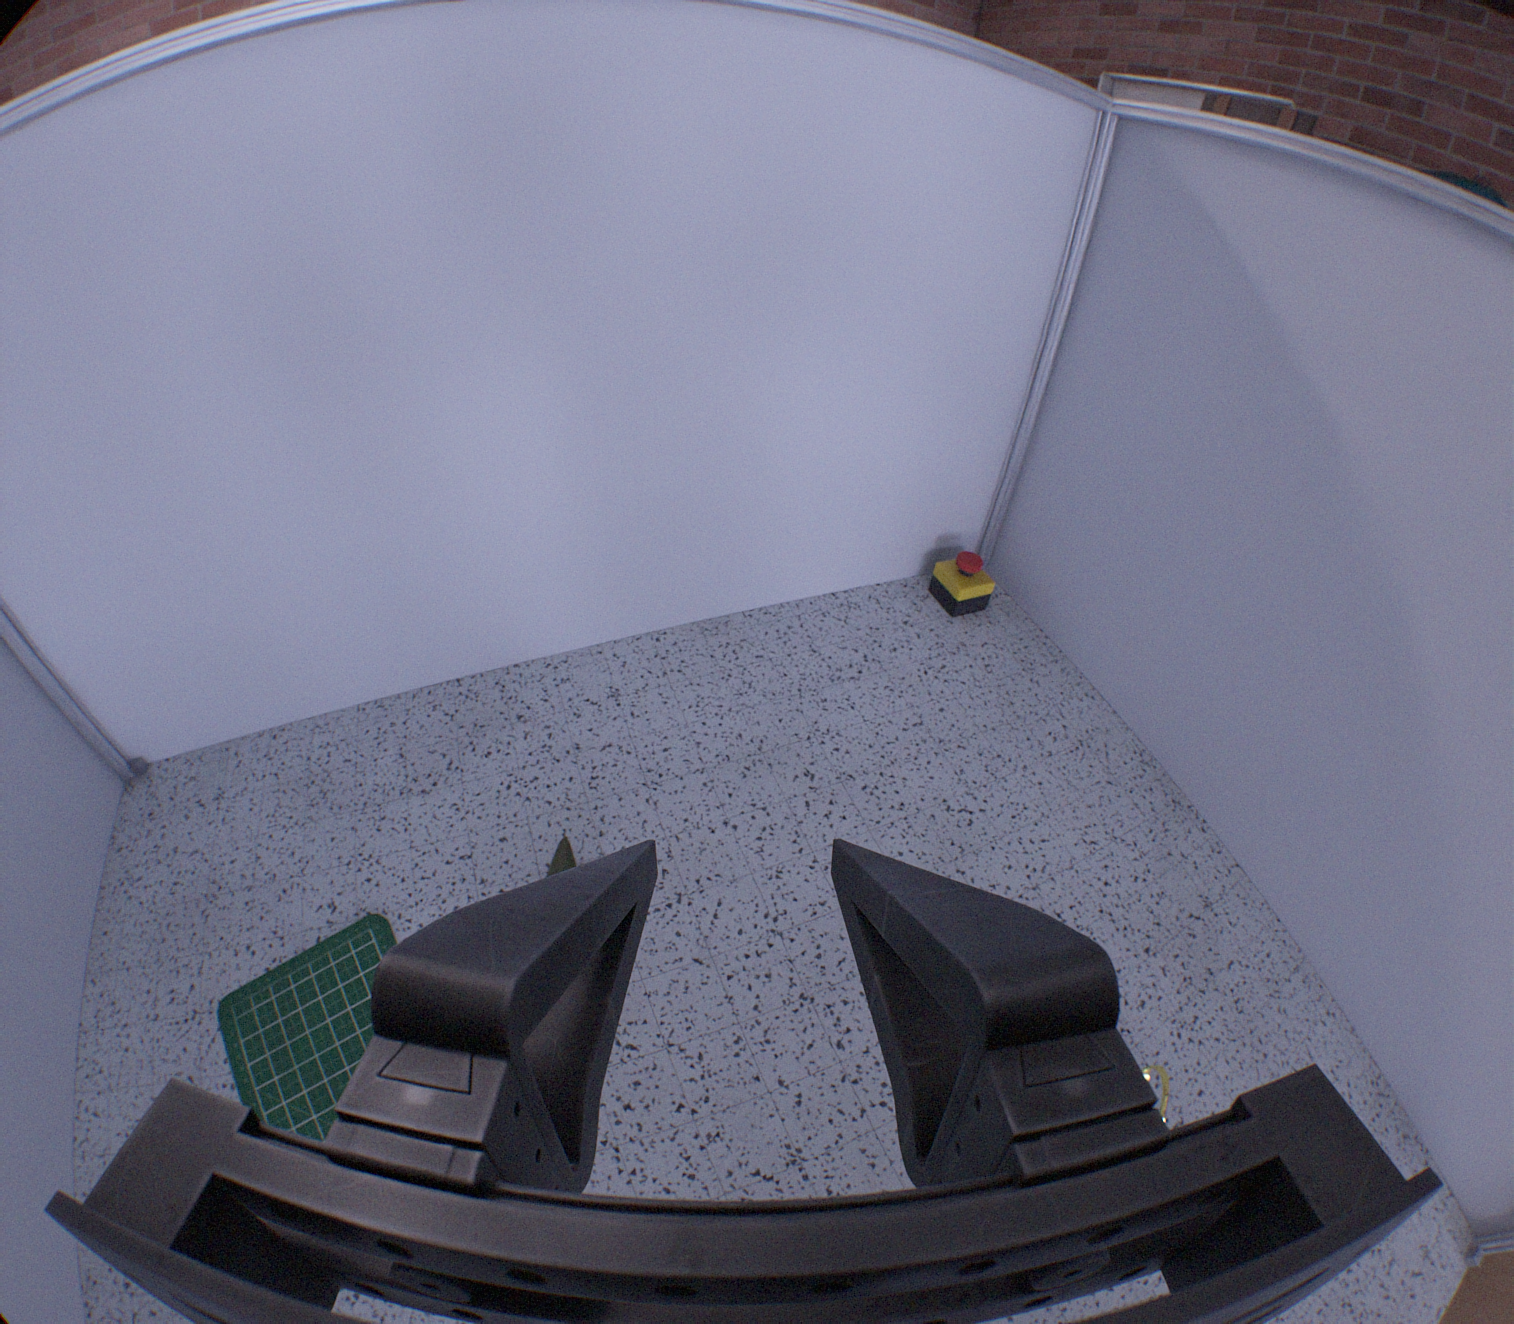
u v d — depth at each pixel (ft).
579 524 2.145
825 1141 1.375
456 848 1.865
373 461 1.628
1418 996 1.276
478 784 2.048
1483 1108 0.958
